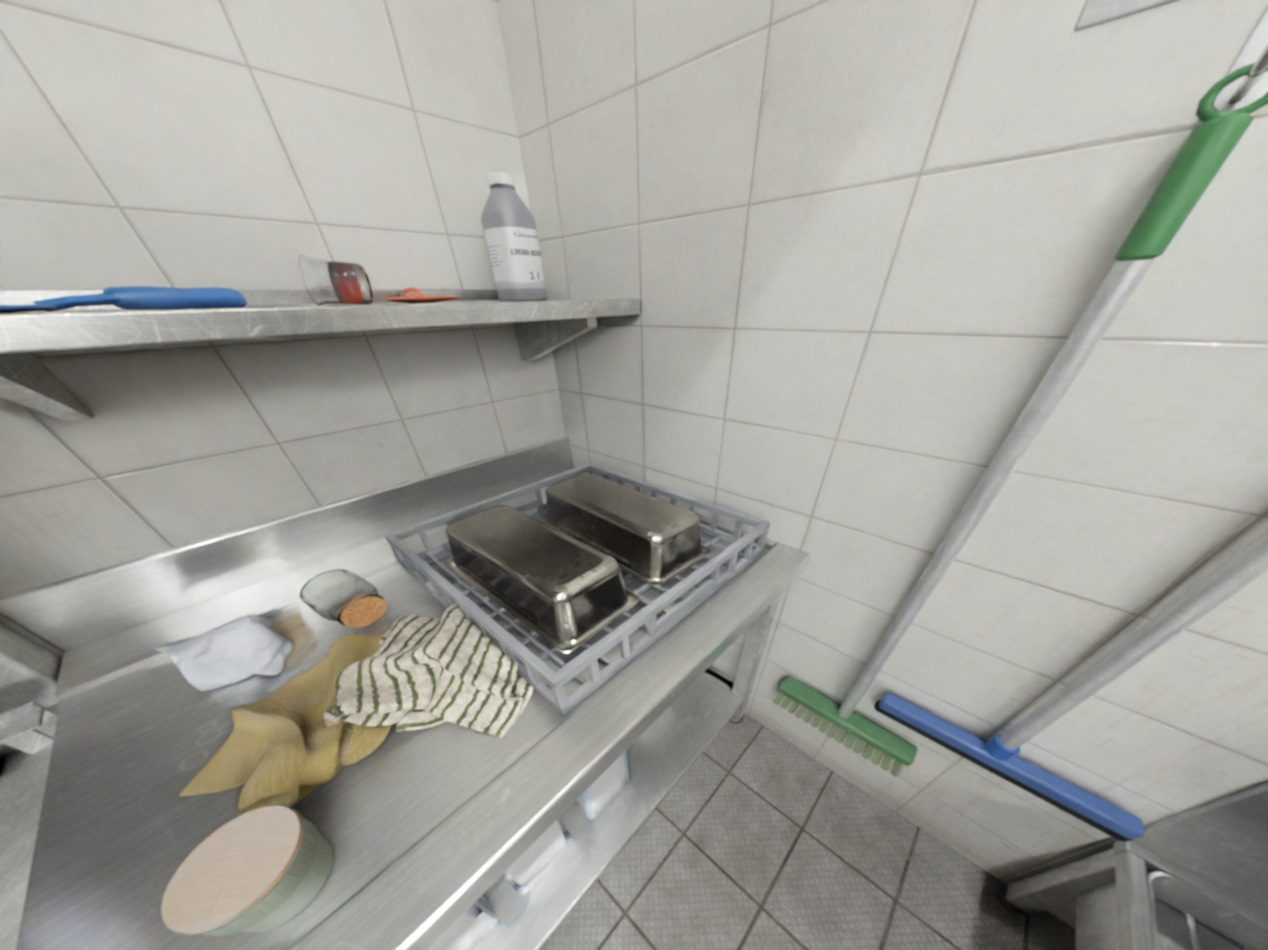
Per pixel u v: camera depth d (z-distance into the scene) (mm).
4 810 483
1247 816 522
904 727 845
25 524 533
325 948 315
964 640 663
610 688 520
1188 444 405
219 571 692
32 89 418
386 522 862
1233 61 300
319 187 592
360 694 471
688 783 1076
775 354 633
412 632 604
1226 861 564
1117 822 597
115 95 451
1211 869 582
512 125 730
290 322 421
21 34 403
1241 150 315
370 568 770
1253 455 383
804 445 677
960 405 511
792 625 914
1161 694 524
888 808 1013
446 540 843
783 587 724
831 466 664
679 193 607
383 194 645
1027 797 734
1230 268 342
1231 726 493
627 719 481
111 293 407
